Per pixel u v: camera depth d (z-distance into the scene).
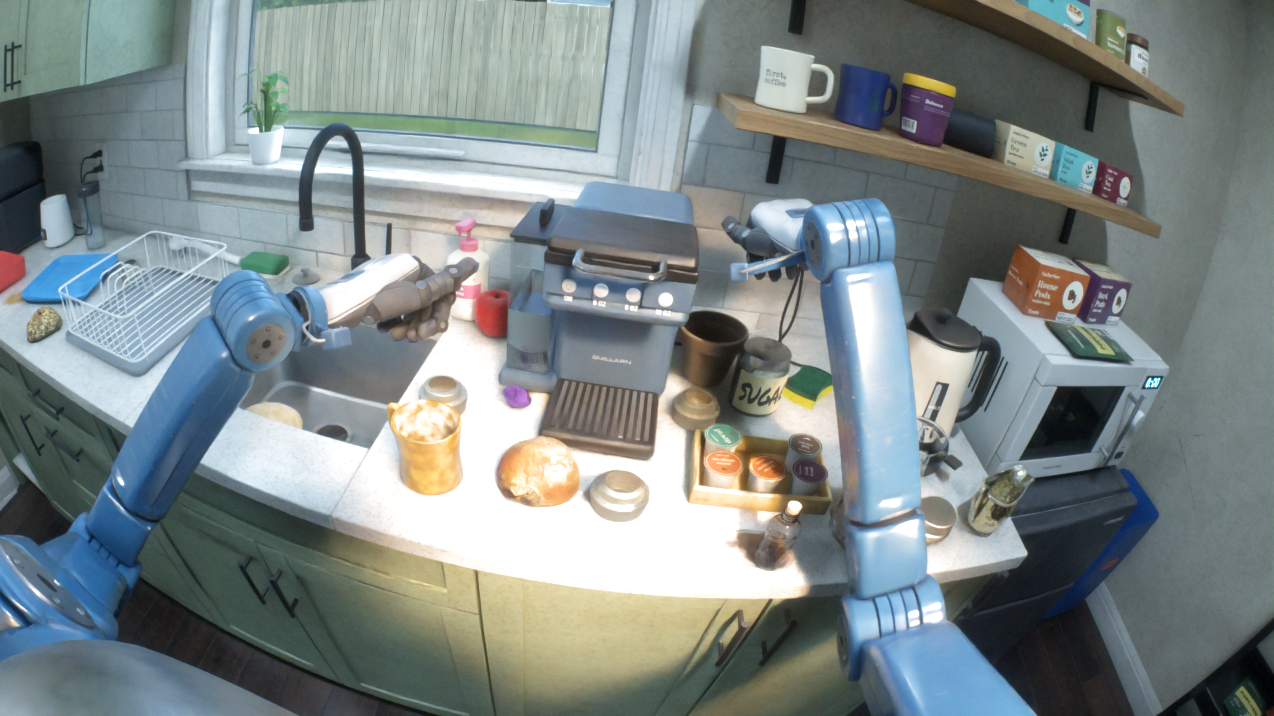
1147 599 0.803
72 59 0.678
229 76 1.082
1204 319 0.943
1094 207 0.721
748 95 0.970
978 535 0.583
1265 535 0.412
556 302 0.671
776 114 0.742
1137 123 0.853
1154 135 0.851
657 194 0.861
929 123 0.749
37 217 0.995
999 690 0.205
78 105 1.048
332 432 0.979
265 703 0.096
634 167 1.037
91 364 0.659
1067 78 0.858
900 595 0.427
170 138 1.070
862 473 0.478
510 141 1.118
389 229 1.021
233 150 1.152
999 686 0.210
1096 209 0.722
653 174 1.028
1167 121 0.827
